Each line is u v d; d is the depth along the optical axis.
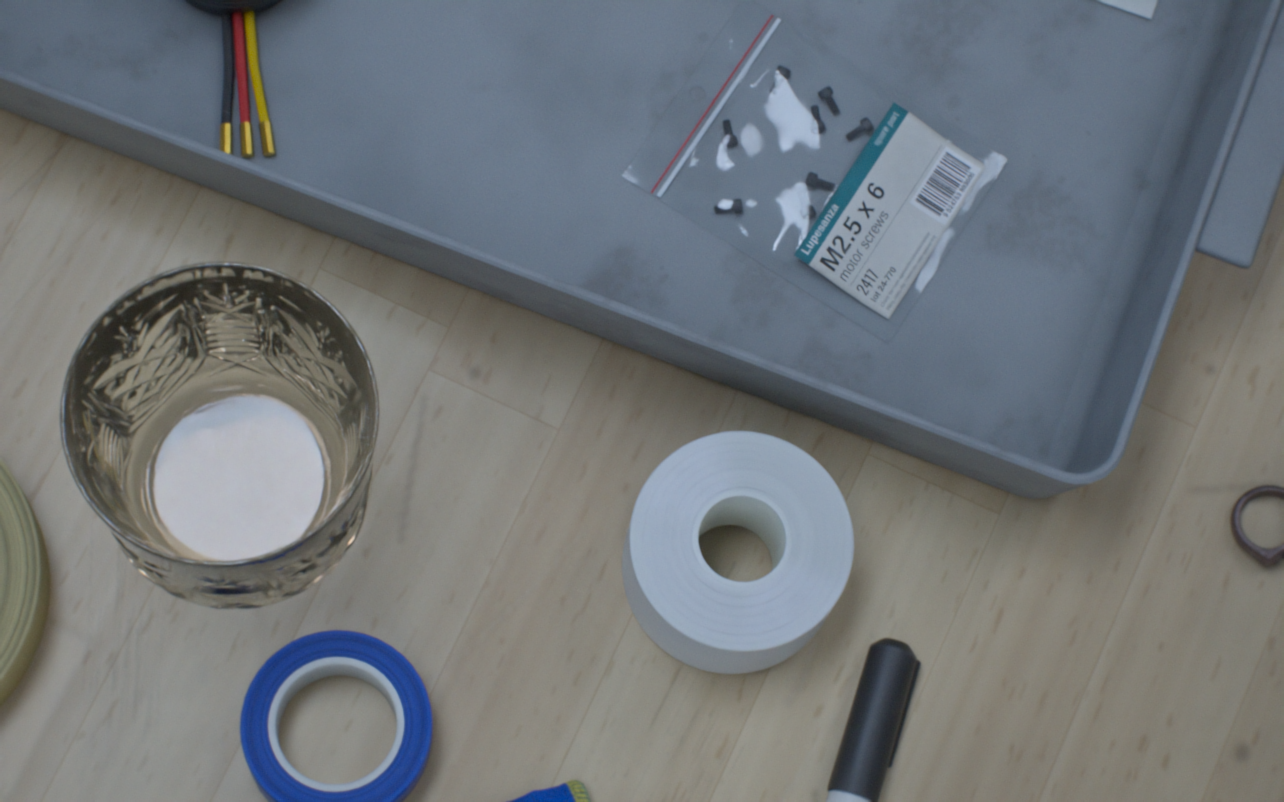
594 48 0.965
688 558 0.888
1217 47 0.972
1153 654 0.930
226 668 0.912
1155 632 0.931
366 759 0.908
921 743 0.919
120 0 0.960
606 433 0.937
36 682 0.908
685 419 0.940
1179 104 0.970
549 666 0.918
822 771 0.915
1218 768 0.922
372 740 0.909
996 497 0.939
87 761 0.903
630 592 0.911
